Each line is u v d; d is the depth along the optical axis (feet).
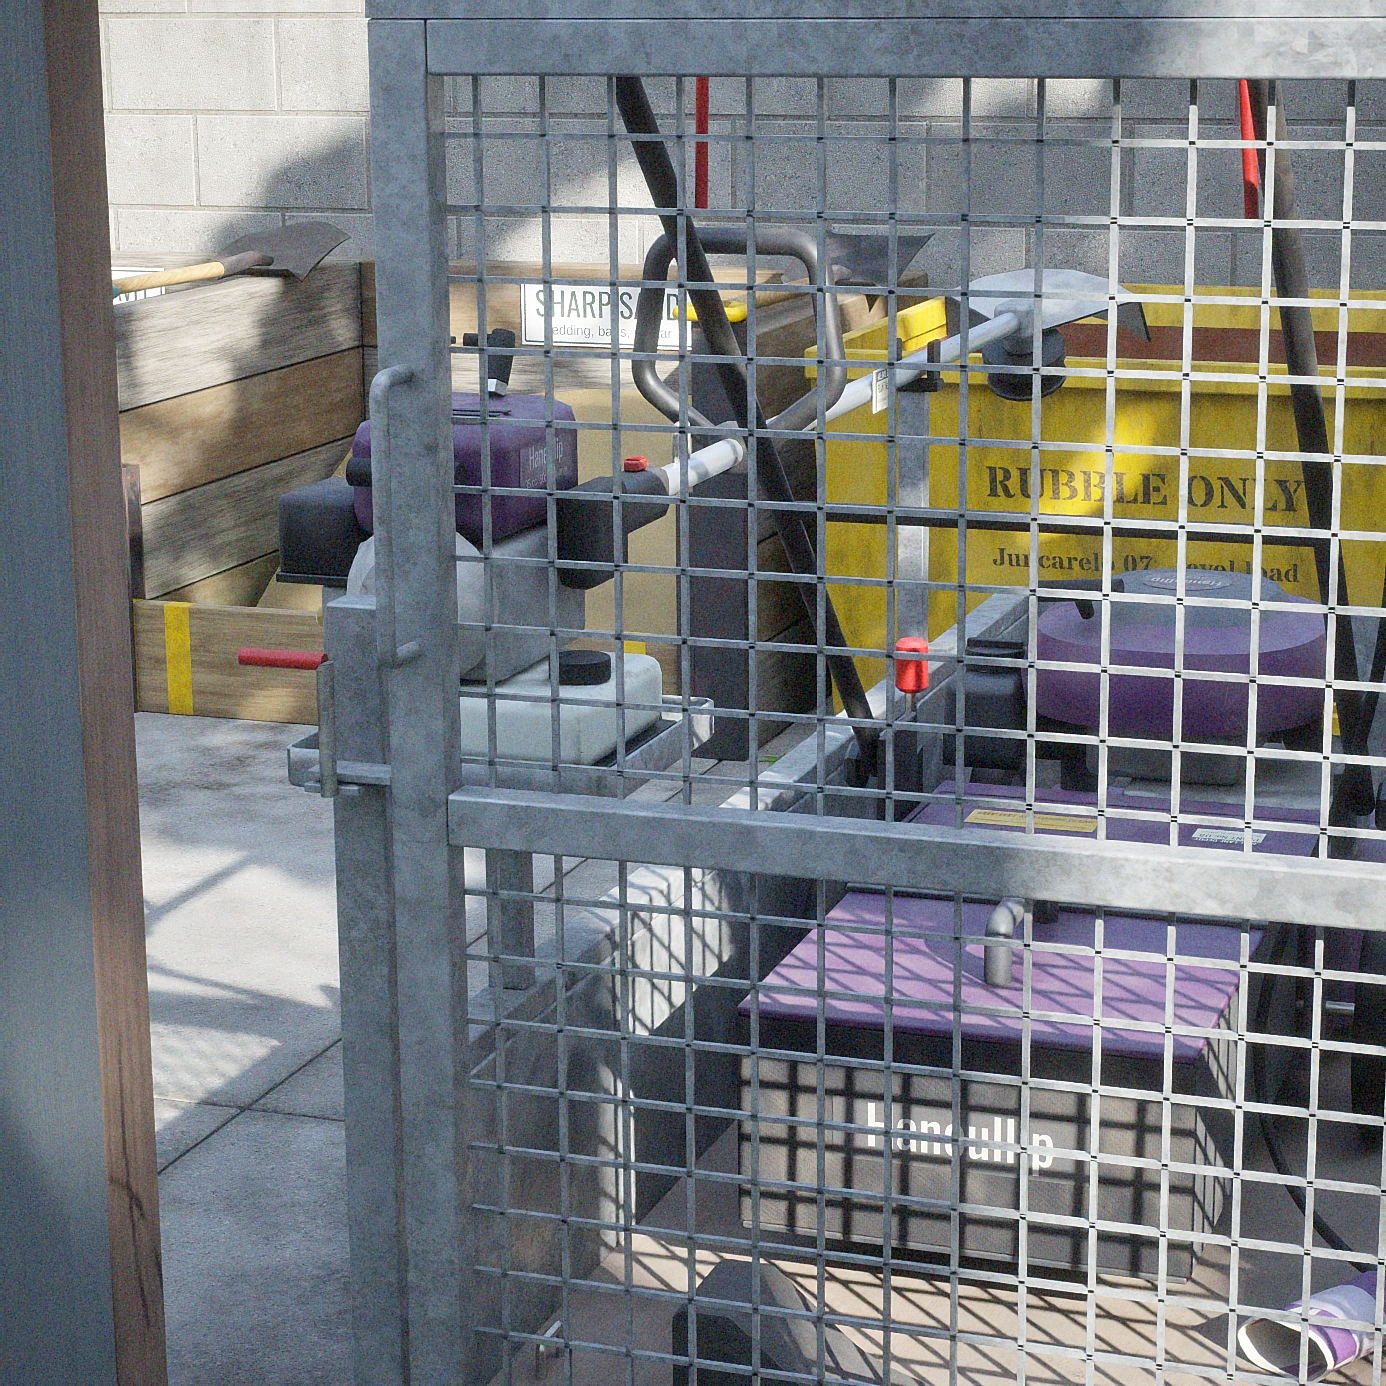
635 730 7.710
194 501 21.871
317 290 23.433
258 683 20.746
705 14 6.209
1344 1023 9.808
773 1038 7.982
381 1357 7.285
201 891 17.064
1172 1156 7.694
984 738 10.318
